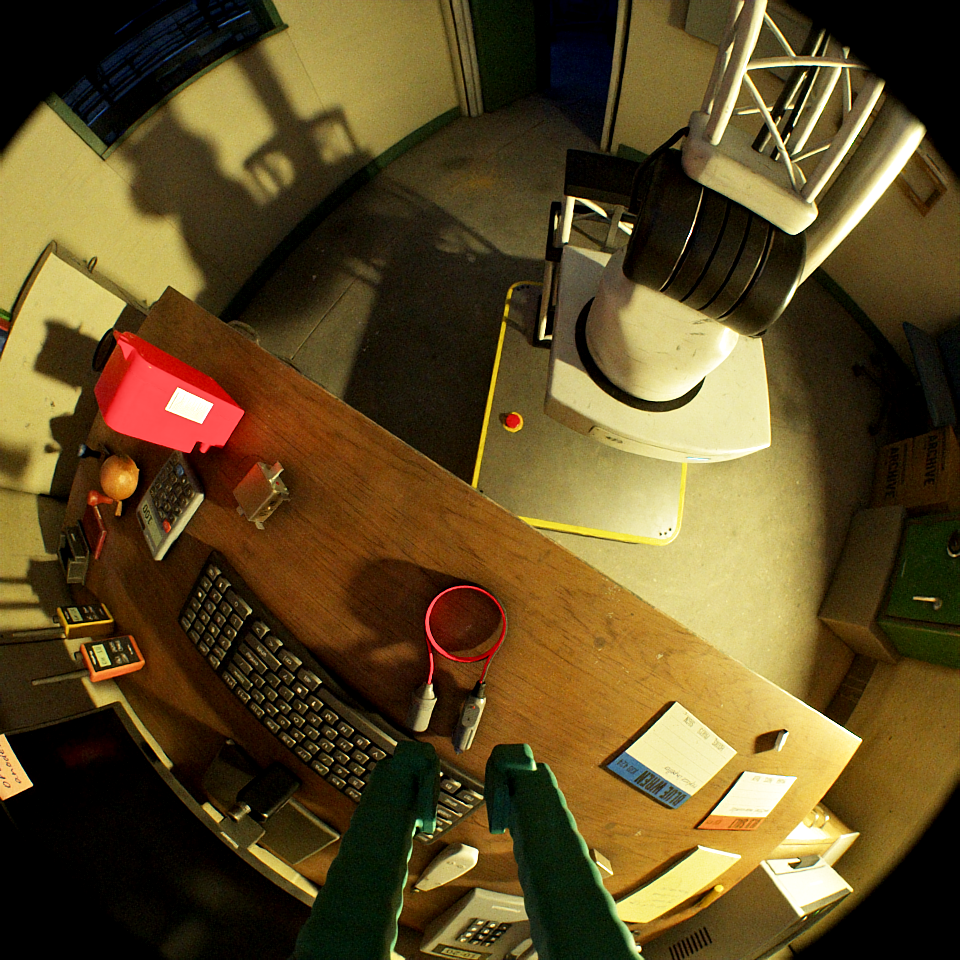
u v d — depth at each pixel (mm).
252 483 341
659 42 454
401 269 1249
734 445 411
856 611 668
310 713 306
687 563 985
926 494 520
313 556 352
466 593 331
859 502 900
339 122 972
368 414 1167
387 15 520
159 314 459
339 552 350
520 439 812
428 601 334
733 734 269
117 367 223
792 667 859
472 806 278
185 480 371
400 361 1183
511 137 1349
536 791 136
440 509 345
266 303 1314
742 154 121
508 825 130
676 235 196
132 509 399
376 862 78
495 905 235
